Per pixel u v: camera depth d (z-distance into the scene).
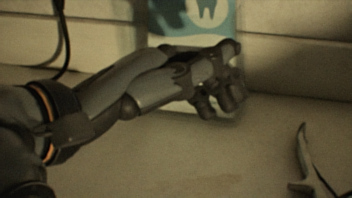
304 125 0.878
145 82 0.640
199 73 0.660
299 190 0.795
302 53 0.930
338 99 0.942
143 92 0.638
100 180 0.846
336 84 0.933
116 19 1.016
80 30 1.023
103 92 0.629
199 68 0.660
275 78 0.958
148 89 0.639
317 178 0.796
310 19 0.923
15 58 1.082
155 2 0.916
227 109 0.730
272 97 0.964
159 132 0.917
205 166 0.853
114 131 0.926
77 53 1.042
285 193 0.802
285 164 0.845
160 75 0.646
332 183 0.809
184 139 0.901
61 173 0.862
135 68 0.648
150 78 0.643
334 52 0.915
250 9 0.944
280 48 0.937
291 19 0.932
